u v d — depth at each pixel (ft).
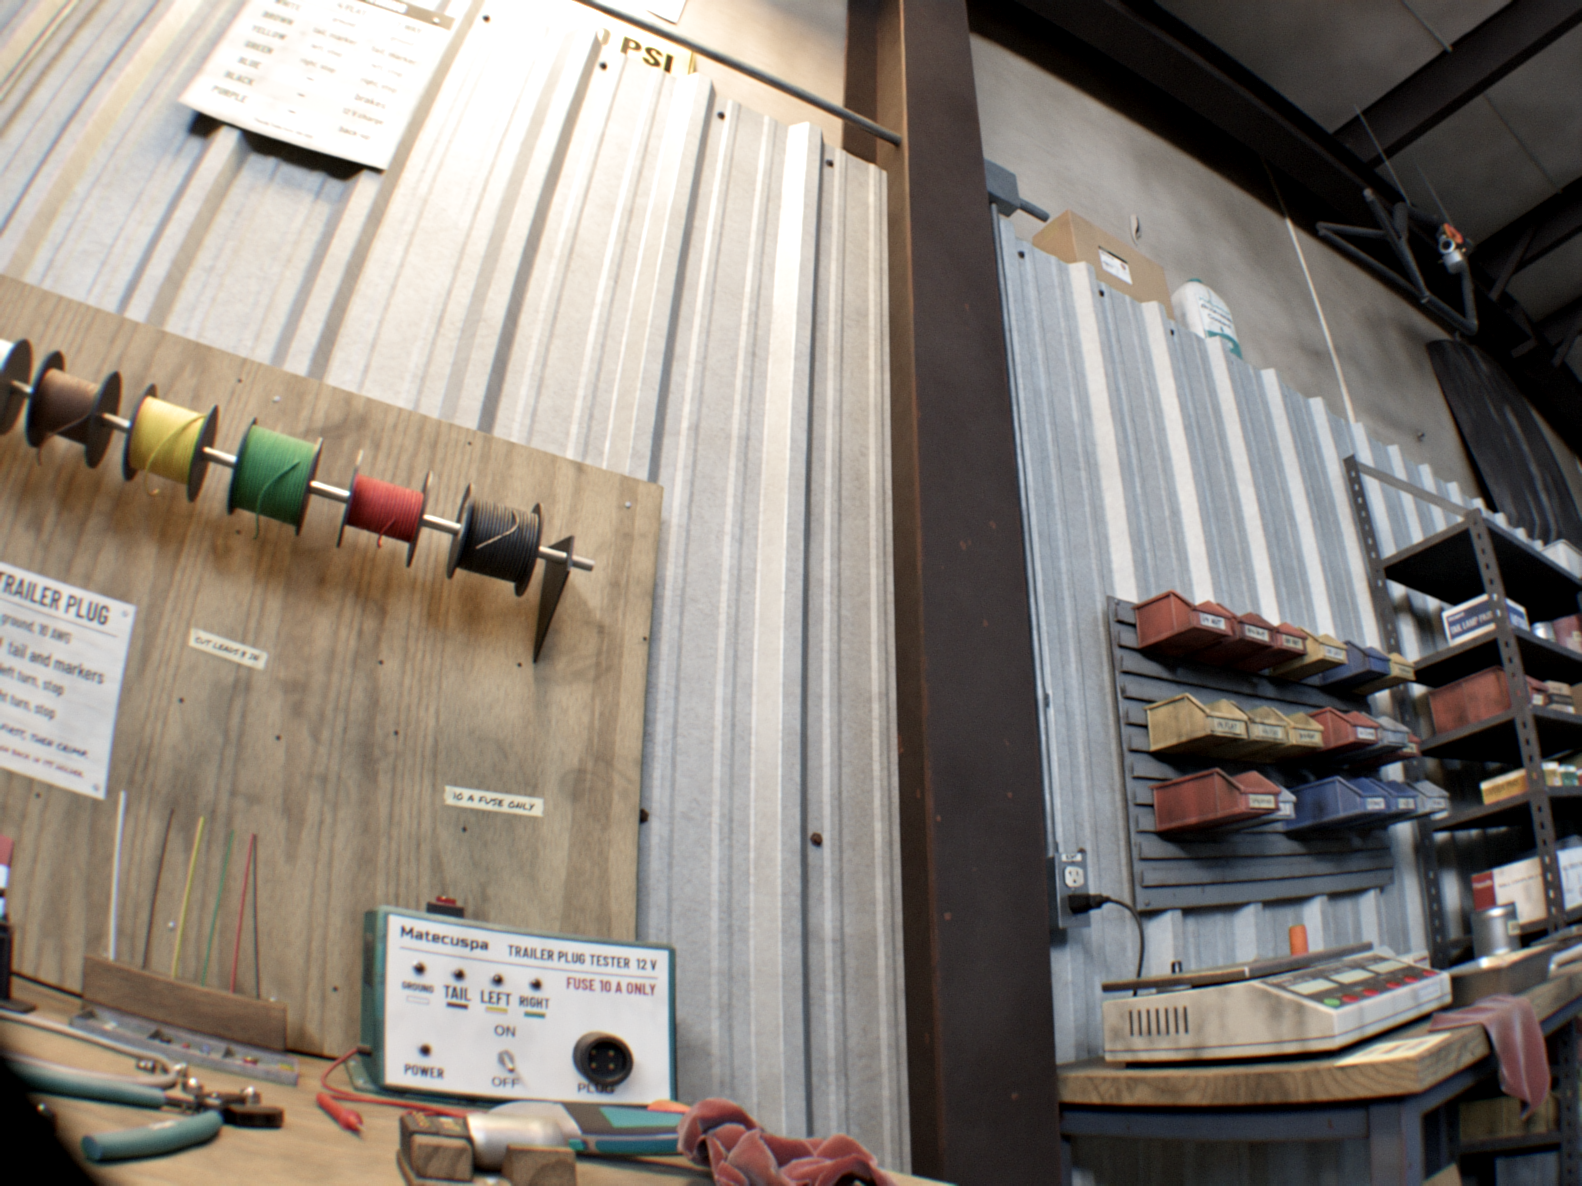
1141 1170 3.848
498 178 4.182
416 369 3.553
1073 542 5.520
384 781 2.715
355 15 3.869
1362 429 8.685
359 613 2.900
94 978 1.613
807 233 5.161
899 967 3.711
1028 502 5.187
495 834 2.875
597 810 3.138
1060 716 4.751
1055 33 9.850
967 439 4.459
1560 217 13.371
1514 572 7.746
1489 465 11.768
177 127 3.163
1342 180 10.803
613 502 3.717
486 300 3.799
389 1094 1.851
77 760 2.035
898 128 6.039
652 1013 2.384
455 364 3.658
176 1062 1.438
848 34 6.662
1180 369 7.116
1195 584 6.046
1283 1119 2.556
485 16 4.496
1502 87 11.191
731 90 6.177
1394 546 8.073
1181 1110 2.890
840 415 4.859
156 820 2.148
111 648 2.257
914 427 4.311
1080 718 4.946
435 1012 2.023
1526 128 11.917
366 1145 1.282
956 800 3.558
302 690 2.661
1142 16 9.391
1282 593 6.690
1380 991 2.856
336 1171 1.053
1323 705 6.164
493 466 3.454
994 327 4.946
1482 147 12.296
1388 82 11.253
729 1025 3.174
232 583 2.635
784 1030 3.206
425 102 4.013
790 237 5.132
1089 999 4.180
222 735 2.416
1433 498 6.981
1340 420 8.628
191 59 3.297
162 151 3.084
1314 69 10.950
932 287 4.786
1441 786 6.970
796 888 3.525
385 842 2.626
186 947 2.032
